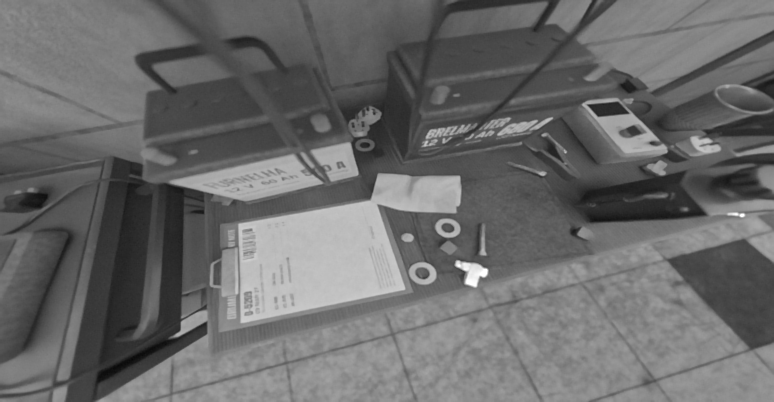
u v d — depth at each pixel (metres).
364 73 0.364
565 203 0.328
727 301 0.964
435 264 0.289
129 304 0.269
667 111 0.406
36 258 0.228
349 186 0.349
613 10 0.351
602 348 0.895
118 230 0.270
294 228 0.315
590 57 0.224
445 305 0.976
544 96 0.217
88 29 0.218
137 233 0.309
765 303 0.958
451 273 0.284
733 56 0.614
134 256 0.294
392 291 0.275
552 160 0.346
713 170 0.220
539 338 0.914
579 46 0.232
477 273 0.274
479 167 0.360
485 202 0.328
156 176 0.184
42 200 0.280
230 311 0.269
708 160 0.357
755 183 0.189
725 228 1.105
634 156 0.324
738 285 0.991
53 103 0.289
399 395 0.842
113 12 0.209
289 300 0.273
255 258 0.297
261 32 0.259
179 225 0.381
